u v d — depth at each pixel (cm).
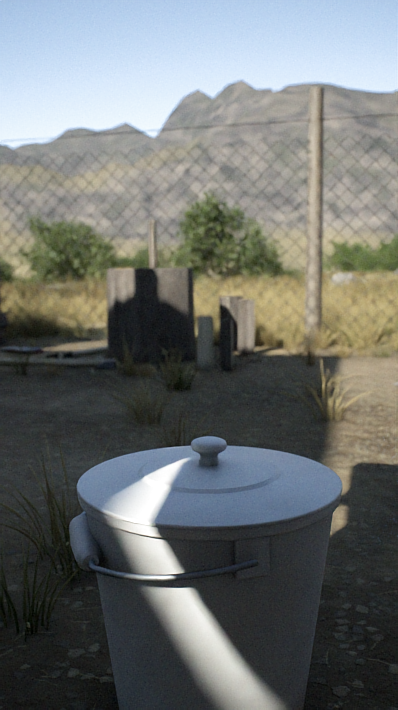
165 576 45.9
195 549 46.8
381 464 135.7
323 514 49.9
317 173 348.7
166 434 148.0
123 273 296.0
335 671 65.1
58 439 159.3
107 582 52.0
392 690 62.0
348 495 116.9
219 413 187.5
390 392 218.1
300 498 50.7
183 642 48.8
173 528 46.2
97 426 172.7
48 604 79.0
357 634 71.7
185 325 300.6
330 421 175.9
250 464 57.0
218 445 55.3
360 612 76.4
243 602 48.0
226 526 45.9
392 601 78.9
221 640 48.5
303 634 52.3
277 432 164.2
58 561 90.9
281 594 49.2
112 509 49.2
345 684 63.0
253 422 175.6
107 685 63.2
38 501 115.3
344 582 83.9
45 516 108.1
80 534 53.4
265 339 359.1
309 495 51.5
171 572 47.6
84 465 137.1
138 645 50.7
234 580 47.5
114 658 54.3
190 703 50.0
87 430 168.3
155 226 308.6
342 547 94.6
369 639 70.7
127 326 297.6
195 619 48.2
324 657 67.5
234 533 46.1
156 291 293.5
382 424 171.8
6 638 71.6
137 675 51.6
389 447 148.9
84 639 71.3
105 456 143.8
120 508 49.3
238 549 46.4
